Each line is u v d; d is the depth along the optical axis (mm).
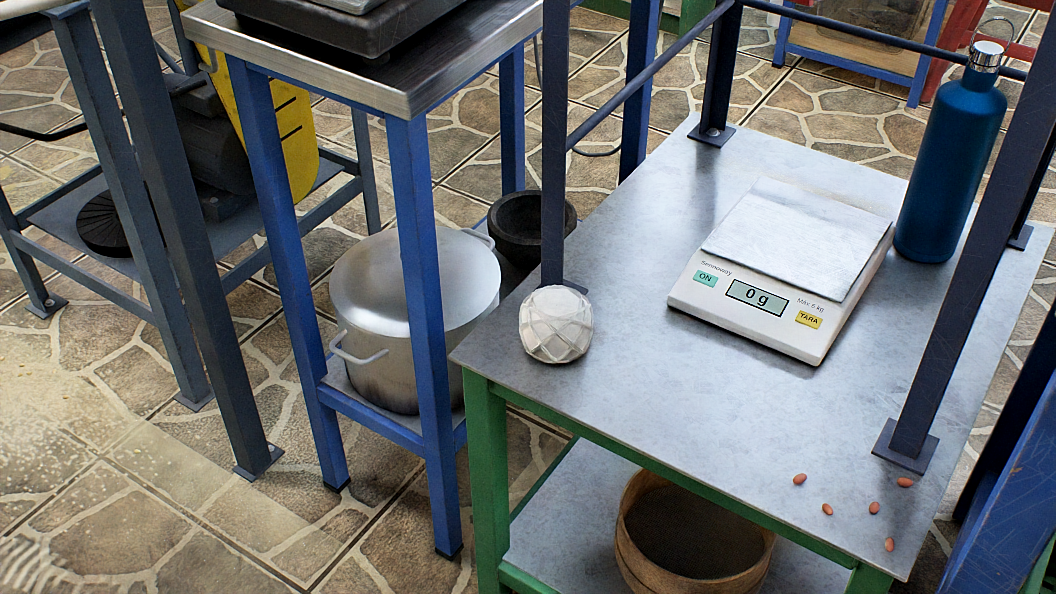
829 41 2433
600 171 2173
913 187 1124
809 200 1181
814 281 1073
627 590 1274
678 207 1248
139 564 1444
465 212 2067
